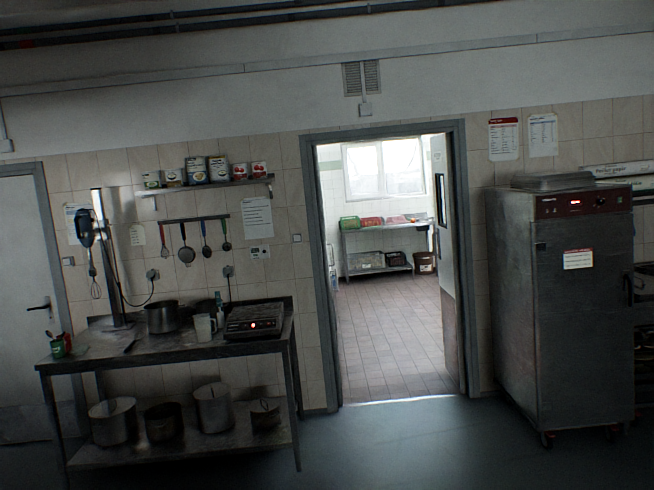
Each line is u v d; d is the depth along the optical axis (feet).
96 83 10.711
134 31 10.444
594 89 11.045
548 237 8.701
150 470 10.345
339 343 16.752
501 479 8.929
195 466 10.323
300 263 11.494
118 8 10.618
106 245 10.775
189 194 11.215
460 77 10.955
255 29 10.731
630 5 10.795
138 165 11.099
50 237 11.263
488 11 10.761
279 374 11.884
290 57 10.829
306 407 12.020
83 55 10.746
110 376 11.816
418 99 11.009
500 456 9.608
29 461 11.190
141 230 11.312
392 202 26.436
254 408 10.428
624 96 11.079
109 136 11.008
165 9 10.638
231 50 10.786
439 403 11.936
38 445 11.878
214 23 10.449
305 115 11.016
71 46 10.715
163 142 11.048
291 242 11.418
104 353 9.496
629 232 8.705
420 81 10.953
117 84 10.722
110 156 11.059
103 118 10.949
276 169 11.167
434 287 22.811
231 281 11.528
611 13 10.813
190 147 11.062
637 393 11.460
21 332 11.632
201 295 11.564
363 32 10.779
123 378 11.829
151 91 10.882
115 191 11.175
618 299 8.883
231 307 11.405
